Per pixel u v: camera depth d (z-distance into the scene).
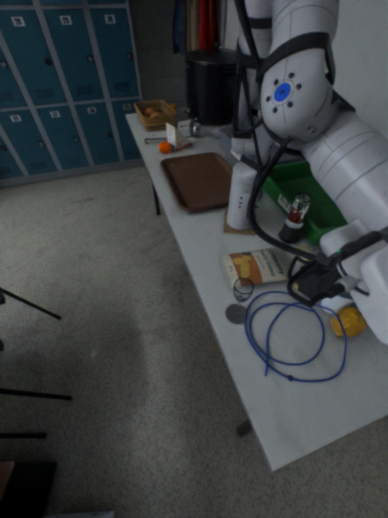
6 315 1.450
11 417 1.112
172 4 2.122
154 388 1.195
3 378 1.221
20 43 1.695
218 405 1.148
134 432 1.078
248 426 0.873
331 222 0.858
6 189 2.323
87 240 1.873
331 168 0.250
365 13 0.813
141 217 2.058
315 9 0.246
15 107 1.935
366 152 0.229
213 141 1.298
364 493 0.953
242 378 0.523
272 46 0.275
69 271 1.672
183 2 1.862
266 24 0.389
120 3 1.712
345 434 0.459
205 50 1.275
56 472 0.989
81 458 1.018
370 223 0.232
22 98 1.906
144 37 2.218
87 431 1.079
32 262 1.724
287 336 0.585
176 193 0.941
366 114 0.890
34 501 0.859
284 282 0.691
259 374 0.528
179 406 1.144
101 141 2.313
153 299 1.529
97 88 2.013
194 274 0.708
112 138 2.325
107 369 1.252
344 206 0.253
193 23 1.759
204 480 0.975
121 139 2.358
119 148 2.411
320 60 0.240
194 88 1.320
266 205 0.928
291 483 0.971
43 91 1.915
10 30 1.638
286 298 0.656
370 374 0.530
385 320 0.187
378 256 0.192
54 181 2.420
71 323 1.419
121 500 0.936
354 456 1.027
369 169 0.227
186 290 1.574
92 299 1.526
